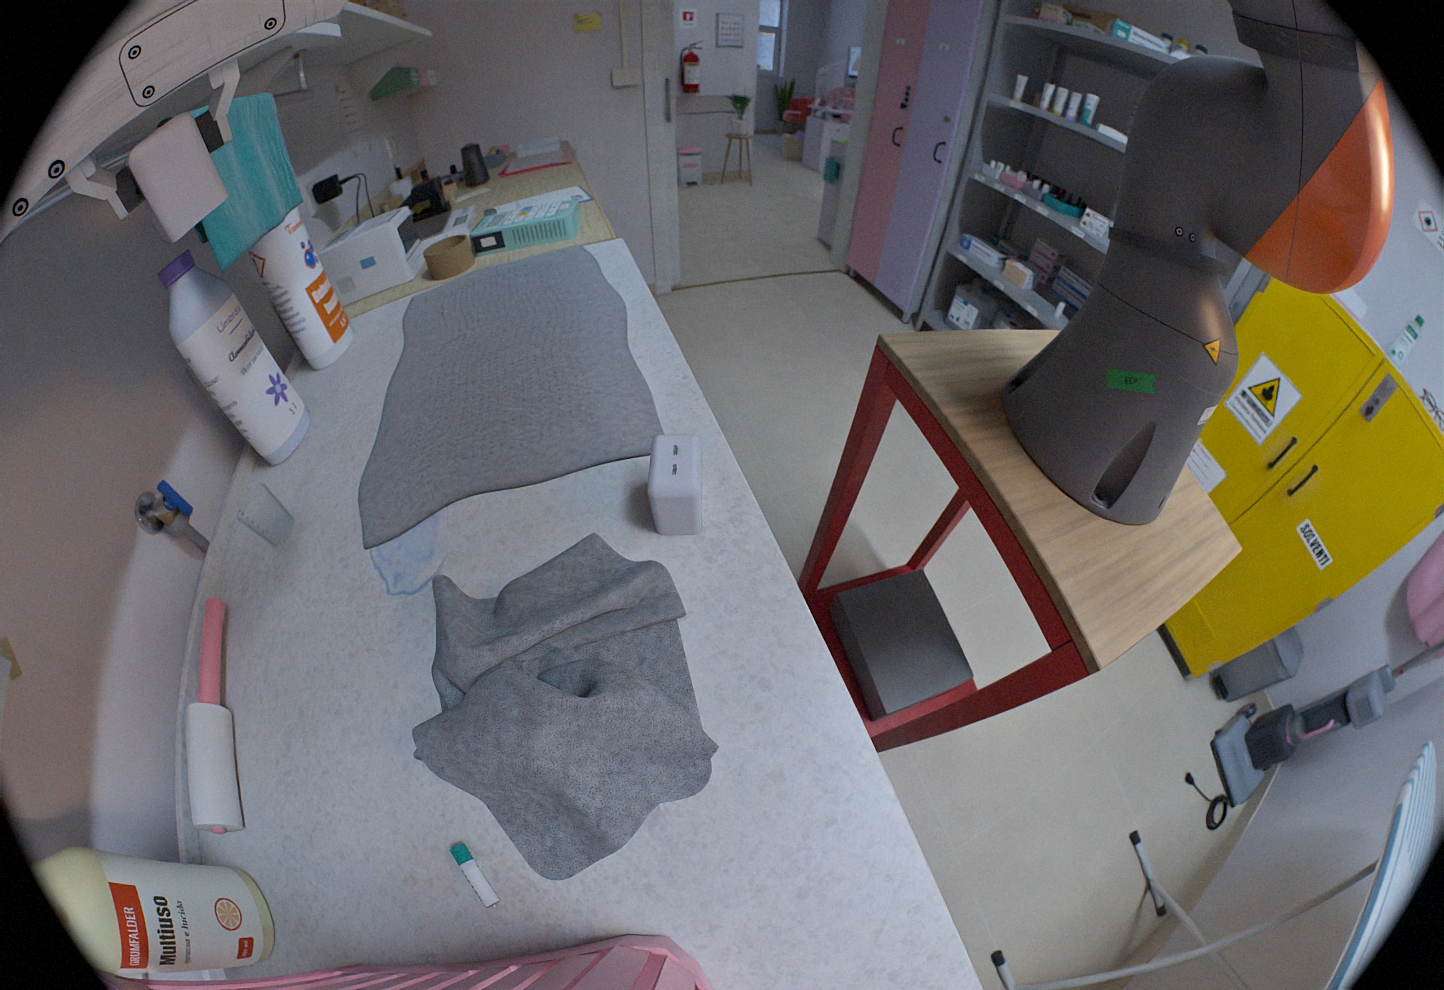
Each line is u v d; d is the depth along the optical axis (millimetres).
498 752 201
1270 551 698
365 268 550
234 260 190
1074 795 890
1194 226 191
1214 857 632
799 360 1912
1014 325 1646
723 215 3039
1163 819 782
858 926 180
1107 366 302
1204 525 353
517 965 138
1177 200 186
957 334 519
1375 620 423
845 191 2147
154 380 225
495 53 1006
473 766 200
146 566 204
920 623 965
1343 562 450
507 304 526
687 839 213
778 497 1474
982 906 745
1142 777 881
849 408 1740
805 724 254
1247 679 875
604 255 616
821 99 4939
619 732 229
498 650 231
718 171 3706
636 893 192
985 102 1123
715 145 3472
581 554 308
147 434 218
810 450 1599
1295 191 86
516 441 377
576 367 438
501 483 348
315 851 168
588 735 223
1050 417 367
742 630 290
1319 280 111
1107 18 571
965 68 1058
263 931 107
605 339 467
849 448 658
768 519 1424
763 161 4365
